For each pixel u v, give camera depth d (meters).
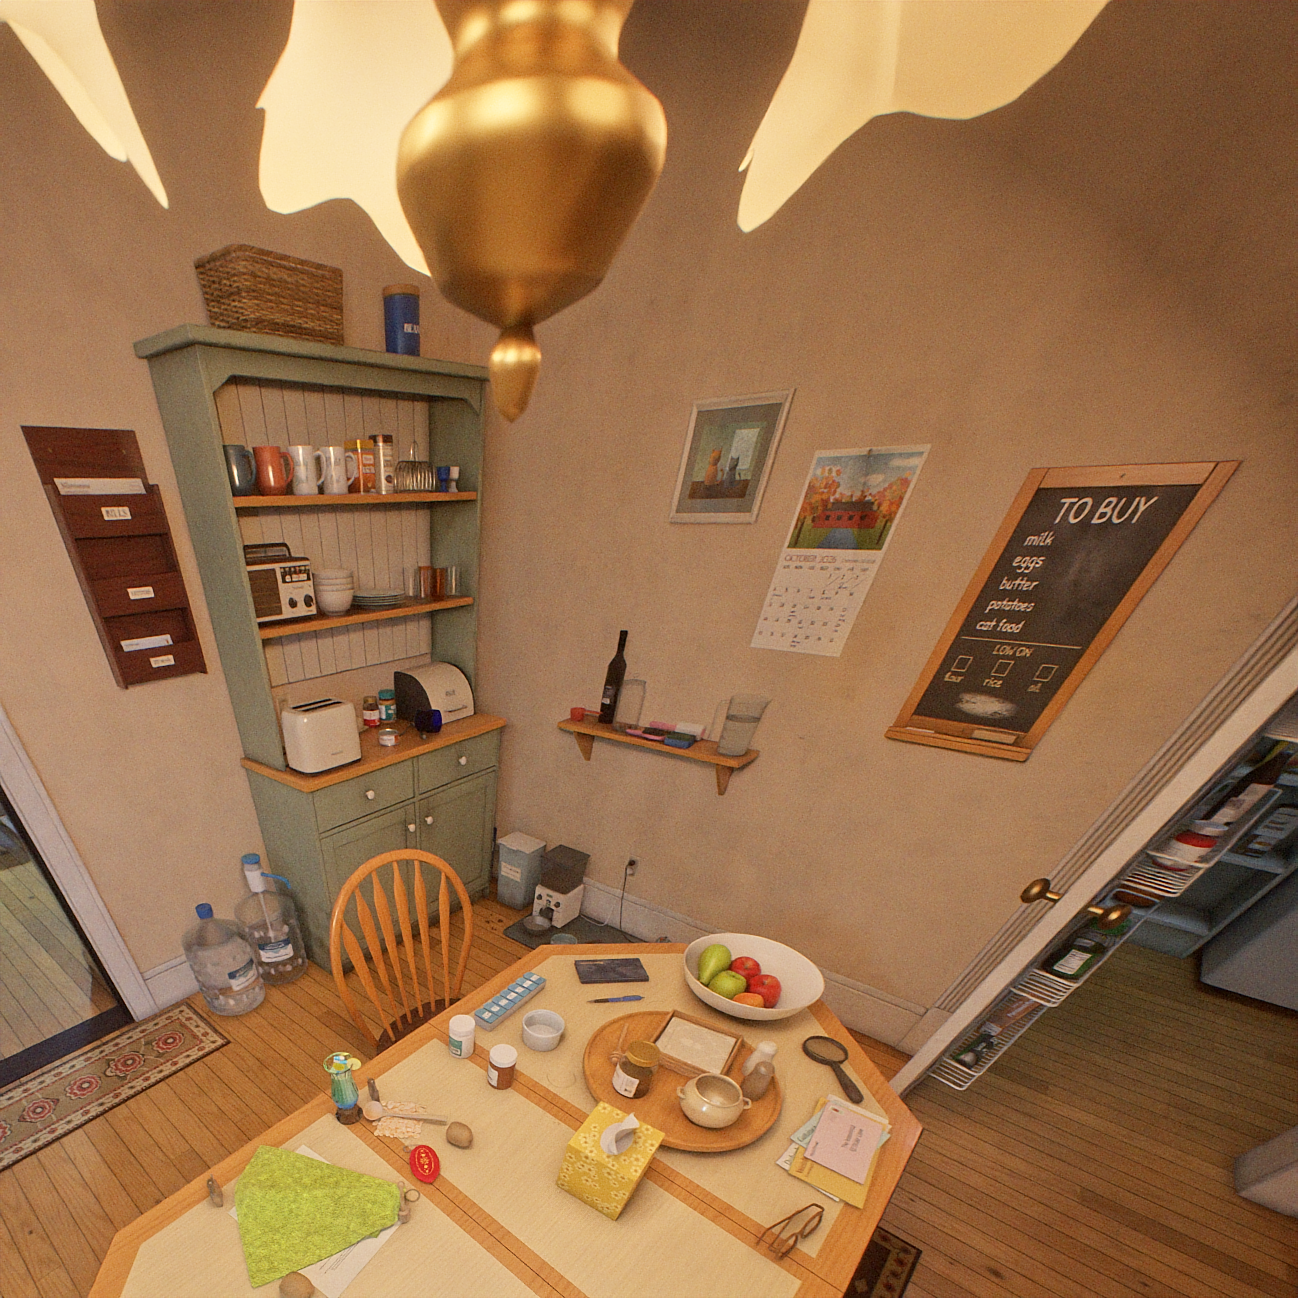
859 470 1.489
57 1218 1.734
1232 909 2.410
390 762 2.093
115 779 1.873
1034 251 1.171
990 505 1.377
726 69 1.313
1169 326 1.116
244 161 1.378
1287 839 2.338
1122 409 1.195
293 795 2.003
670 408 1.686
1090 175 1.093
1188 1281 1.531
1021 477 1.326
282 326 1.395
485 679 2.613
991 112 1.127
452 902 2.855
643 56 1.384
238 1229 0.884
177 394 1.407
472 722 2.377
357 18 0.231
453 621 2.302
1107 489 1.250
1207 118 0.999
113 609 1.593
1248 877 2.458
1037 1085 2.039
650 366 1.668
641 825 2.455
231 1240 0.871
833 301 1.380
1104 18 1.014
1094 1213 1.678
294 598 1.778
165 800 2.020
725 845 2.250
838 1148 0.956
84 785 1.819
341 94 0.245
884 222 1.275
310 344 1.413
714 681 1.978
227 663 1.873
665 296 1.572
